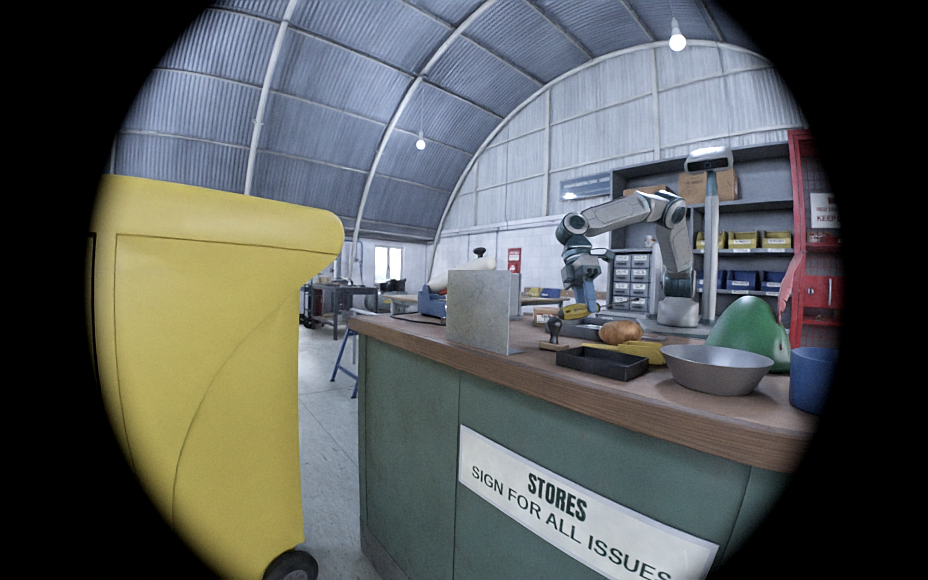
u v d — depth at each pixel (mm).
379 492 1062
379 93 6074
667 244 1022
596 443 496
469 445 713
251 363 865
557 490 541
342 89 5743
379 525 1071
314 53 4983
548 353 683
